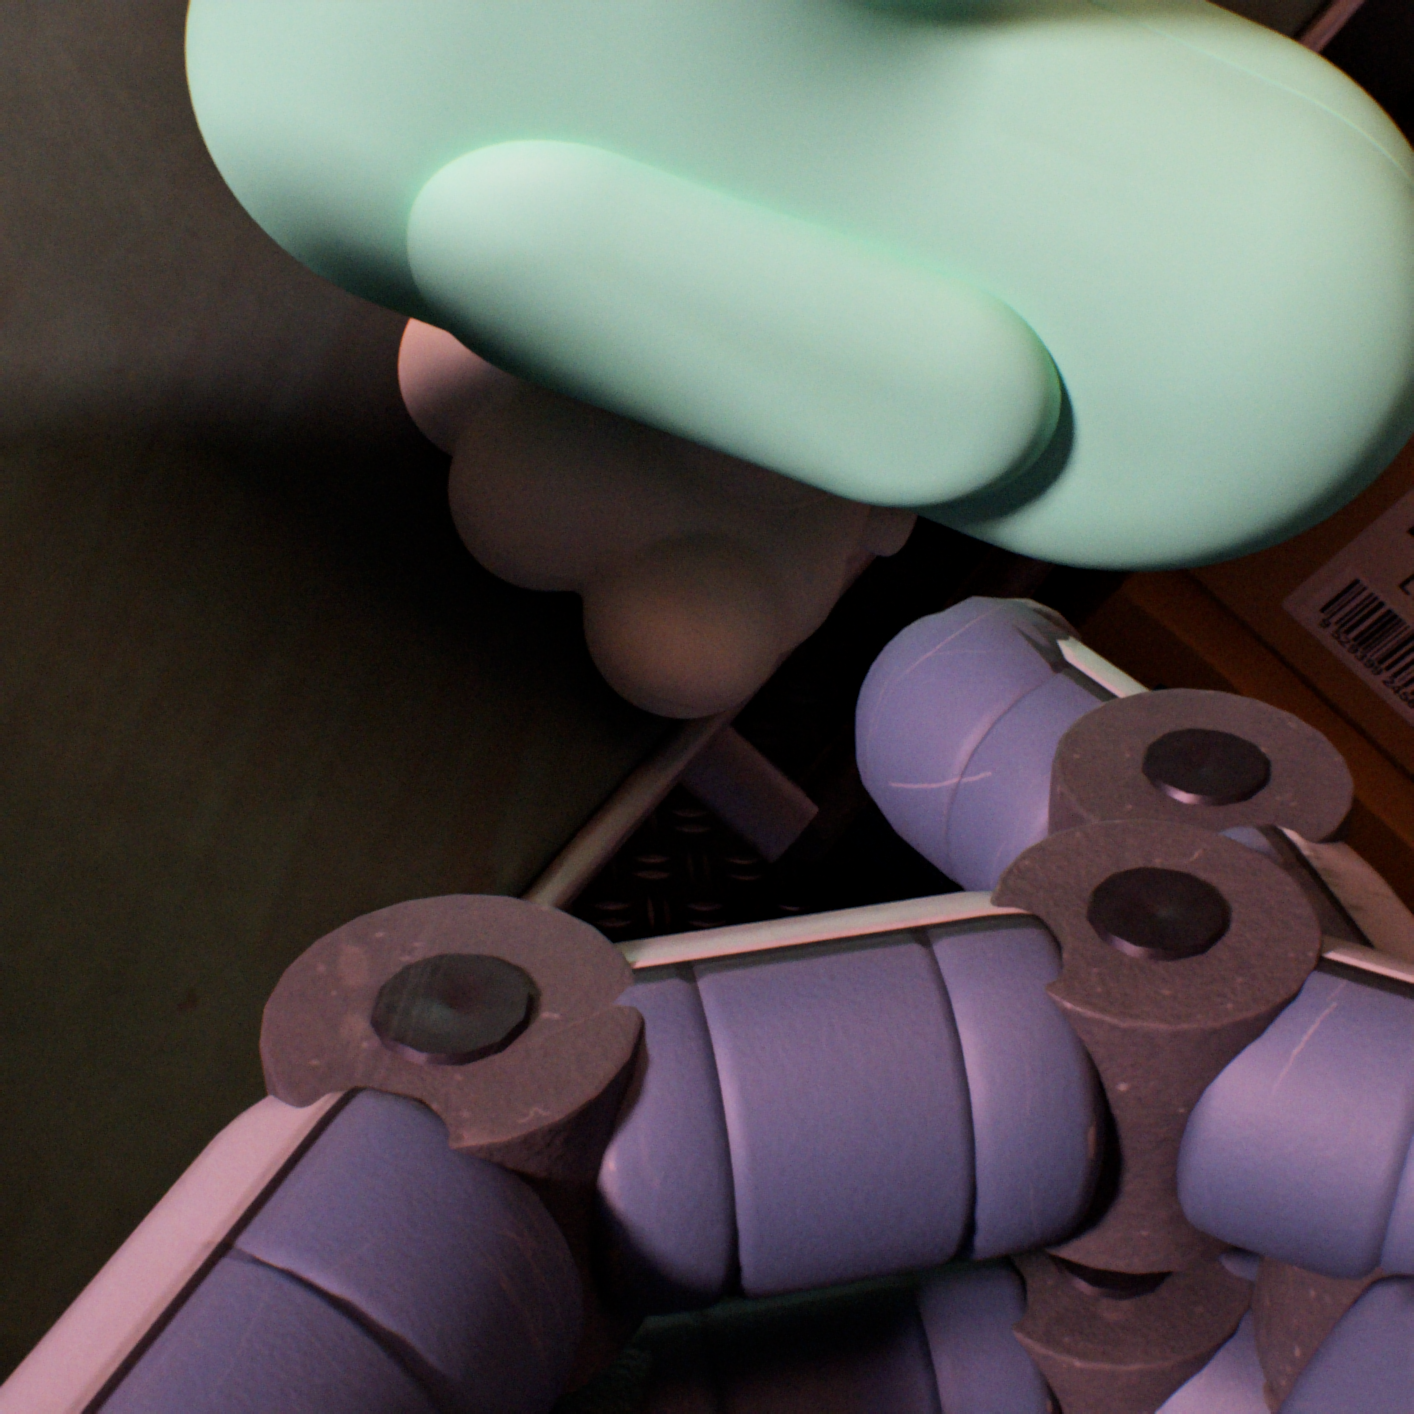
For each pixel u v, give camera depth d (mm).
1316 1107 102
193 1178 96
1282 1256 107
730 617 229
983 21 184
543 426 230
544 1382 96
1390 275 196
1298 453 205
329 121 190
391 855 226
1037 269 191
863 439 203
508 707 239
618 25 174
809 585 237
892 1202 103
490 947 107
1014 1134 103
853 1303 118
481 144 188
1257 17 343
